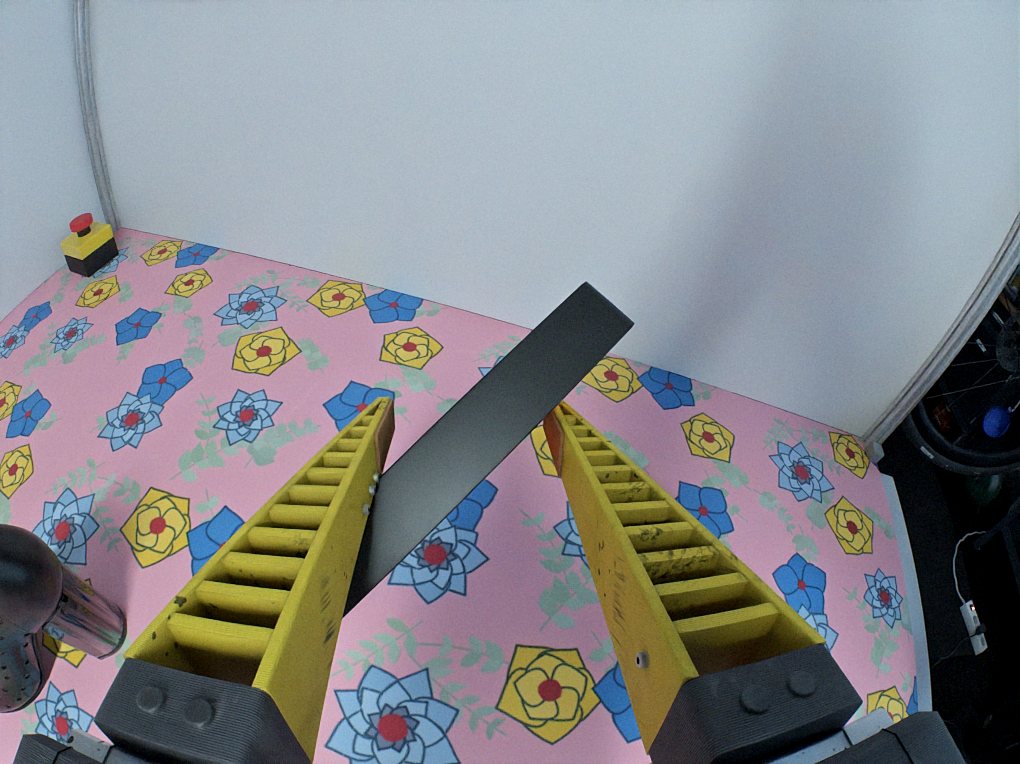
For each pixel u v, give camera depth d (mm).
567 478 126
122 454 329
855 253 370
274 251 549
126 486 311
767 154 340
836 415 503
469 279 513
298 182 471
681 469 433
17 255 393
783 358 474
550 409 135
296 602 61
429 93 377
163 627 51
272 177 472
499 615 313
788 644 58
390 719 248
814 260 390
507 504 379
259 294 509
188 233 559
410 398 439
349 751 226
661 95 334
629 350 525
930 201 304
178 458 343
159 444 347
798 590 354
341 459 110
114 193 533
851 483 455
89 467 310
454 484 128
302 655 59
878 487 457
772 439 483
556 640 305
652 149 369
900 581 367
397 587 314
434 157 422
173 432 359
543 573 341
